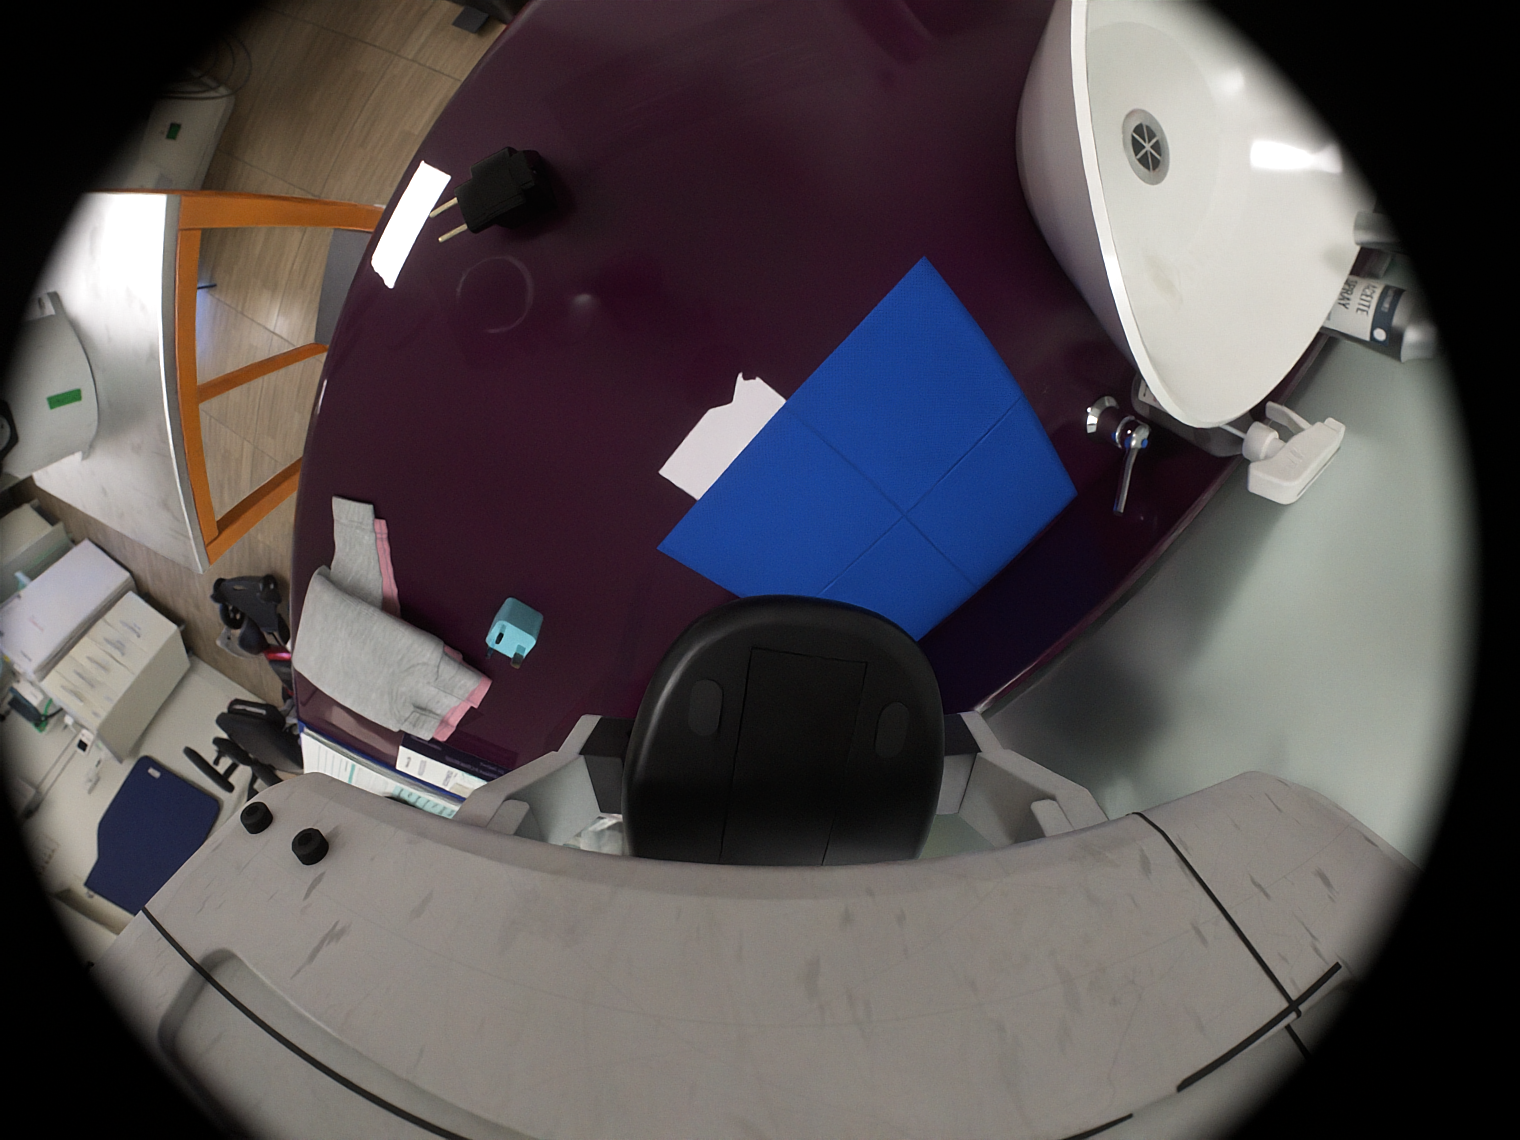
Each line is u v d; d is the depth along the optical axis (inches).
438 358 9.10
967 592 15.87
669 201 7.73
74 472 5.73
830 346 10.22
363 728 17.98
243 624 47.32
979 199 7.69
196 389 7.63
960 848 12.37
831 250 8.70
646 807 2.96
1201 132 4.28
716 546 13.53
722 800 2.91
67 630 24.88
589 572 13.64
